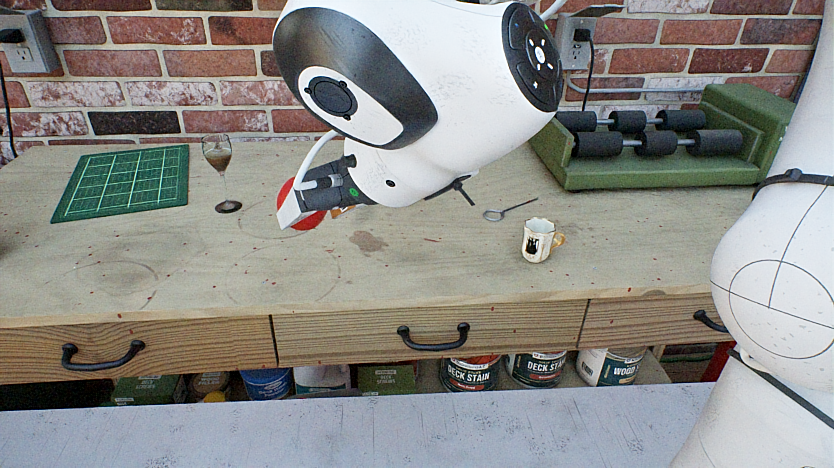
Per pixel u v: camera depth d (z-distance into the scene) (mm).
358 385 1295
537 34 304
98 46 1109
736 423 354
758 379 343
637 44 1223
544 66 304
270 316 758
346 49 277
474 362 1316
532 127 312
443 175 376
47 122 1180
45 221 868
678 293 760
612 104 1300
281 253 801
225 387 1330
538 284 746
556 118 1082
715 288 275
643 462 533
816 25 1238
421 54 286
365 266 775
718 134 1002
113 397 1248
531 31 299
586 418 579
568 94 1269
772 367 256
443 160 346
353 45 276
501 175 1060
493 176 1055
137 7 1072
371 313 761
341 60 279
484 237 852
